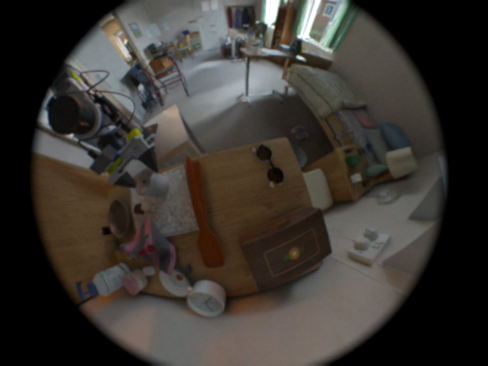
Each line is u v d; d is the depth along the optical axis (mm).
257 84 1622
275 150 294
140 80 1005
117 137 133
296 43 572
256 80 1668
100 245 187
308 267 145
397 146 323
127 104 1035
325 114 836
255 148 287
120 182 169
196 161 270
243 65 1905
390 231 134
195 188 246
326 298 106
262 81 1659
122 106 969
